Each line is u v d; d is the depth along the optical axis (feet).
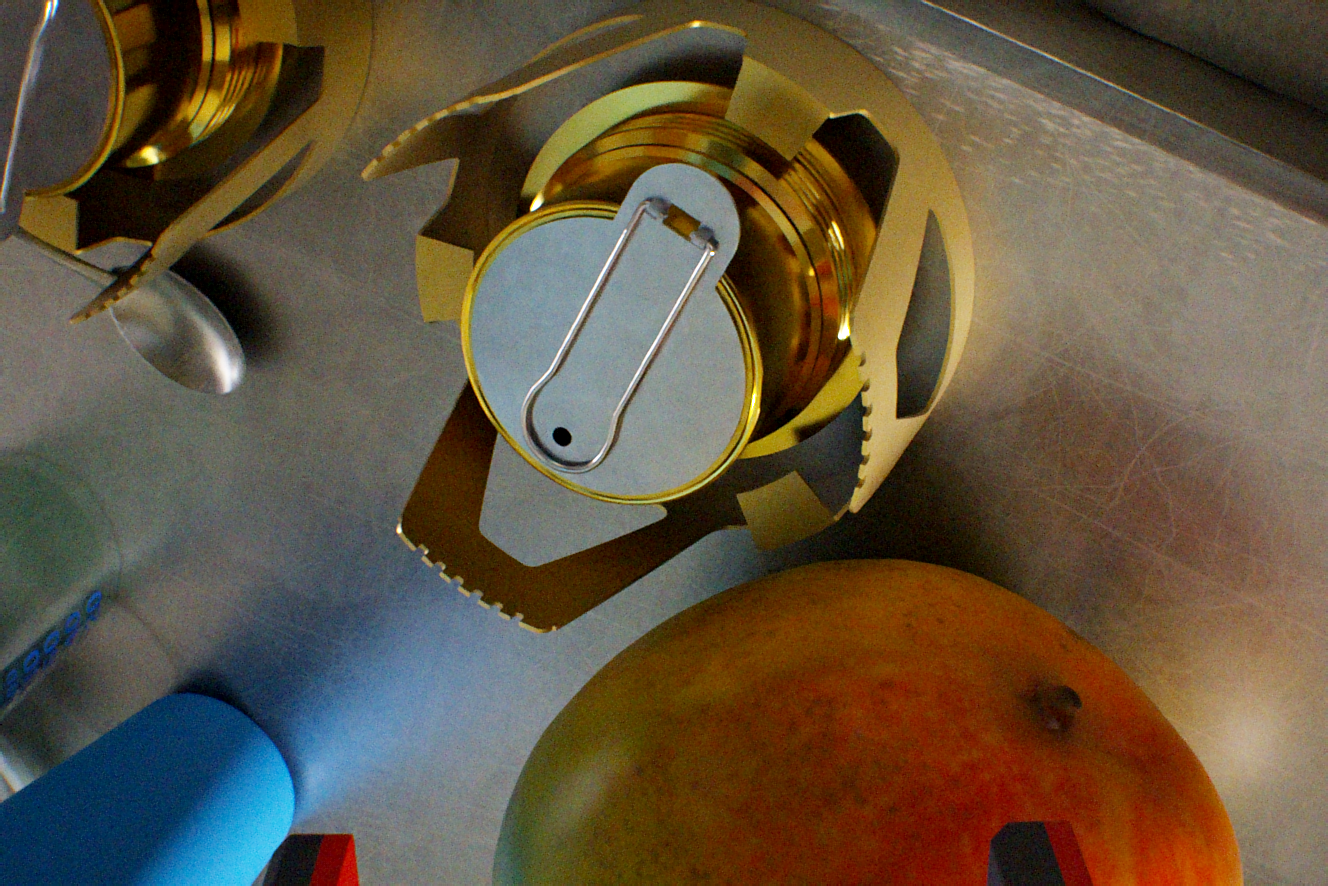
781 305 1.265
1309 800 1.427
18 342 1.700
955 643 1.241
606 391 1.274
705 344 1.235
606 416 1.282
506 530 1.589
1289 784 1.428
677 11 1.311
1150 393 1.347
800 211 1.298
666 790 1.221
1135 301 1.325
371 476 1.616
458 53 1.433
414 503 1.350
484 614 1.631
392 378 1.569
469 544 1.360
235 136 1.476
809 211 1.303
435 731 1.703
